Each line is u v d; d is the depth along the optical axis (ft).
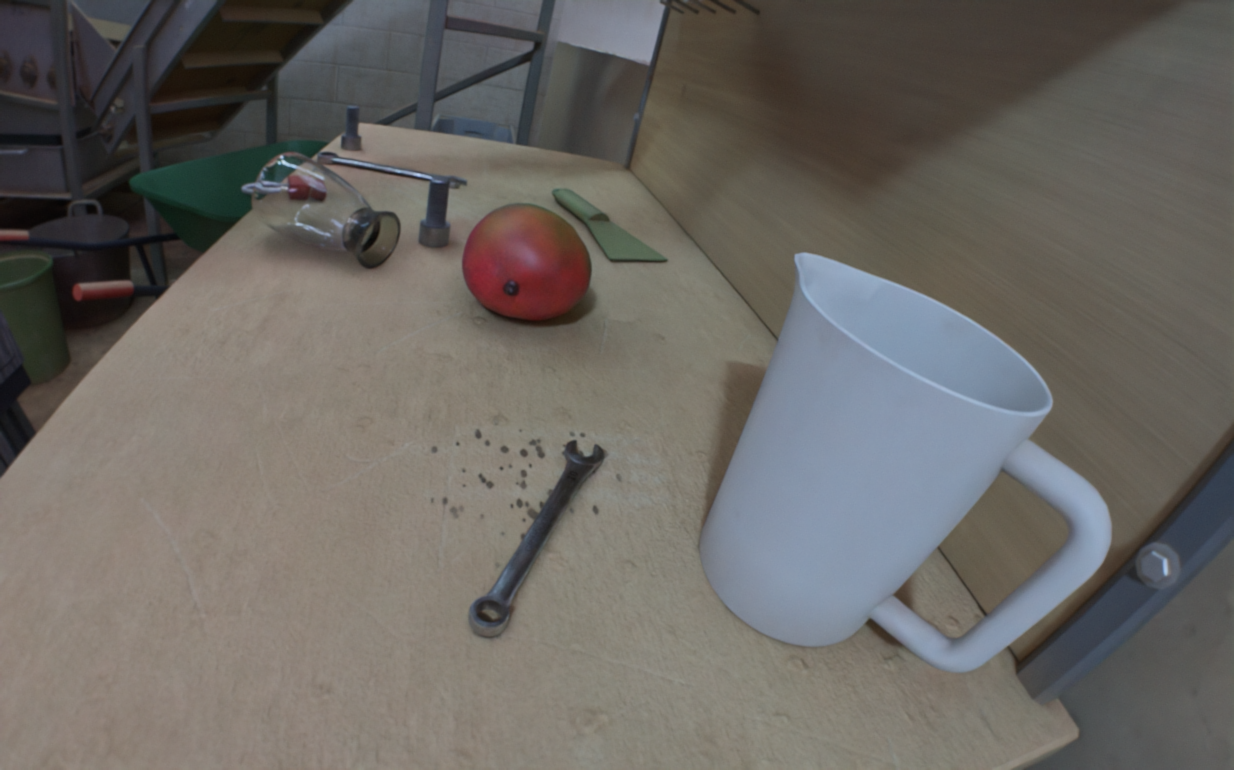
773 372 0.736
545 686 0.671
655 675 0.718
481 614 0.738
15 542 0.586
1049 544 0.818
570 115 6.649
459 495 0.912
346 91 8.551
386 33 8.158
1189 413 0.615
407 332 1.288
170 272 6.653
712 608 0.835
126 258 5.459
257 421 0.927
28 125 5.308
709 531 0.887
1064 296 0.831
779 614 0.772
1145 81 0.663
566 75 7.362
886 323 0.860
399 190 2.153
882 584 0.707
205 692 0.538
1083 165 0.788
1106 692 0.766
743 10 2.069
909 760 0.661
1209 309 0.592
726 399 1.369
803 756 0.650
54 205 7.454
